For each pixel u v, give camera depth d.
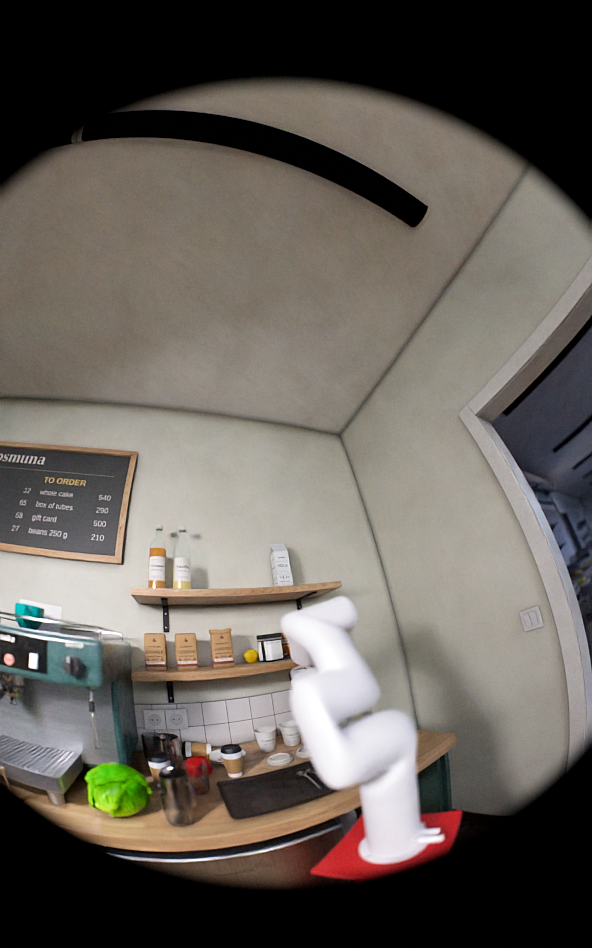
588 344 1.248
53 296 0.835
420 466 1.330
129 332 1.136
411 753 0.250
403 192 0.640
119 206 0.608
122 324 1.088
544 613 0.624
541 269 0.567
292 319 1.246
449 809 0.326
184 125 0.348
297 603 1.221
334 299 1.164
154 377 1.408
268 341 1.344
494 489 0.919
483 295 0.886
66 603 0.843
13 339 0.915
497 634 0.786
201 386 1.531
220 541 1.275
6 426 1.098
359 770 0.220
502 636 0.762
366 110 0.325
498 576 0.848
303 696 0.330
